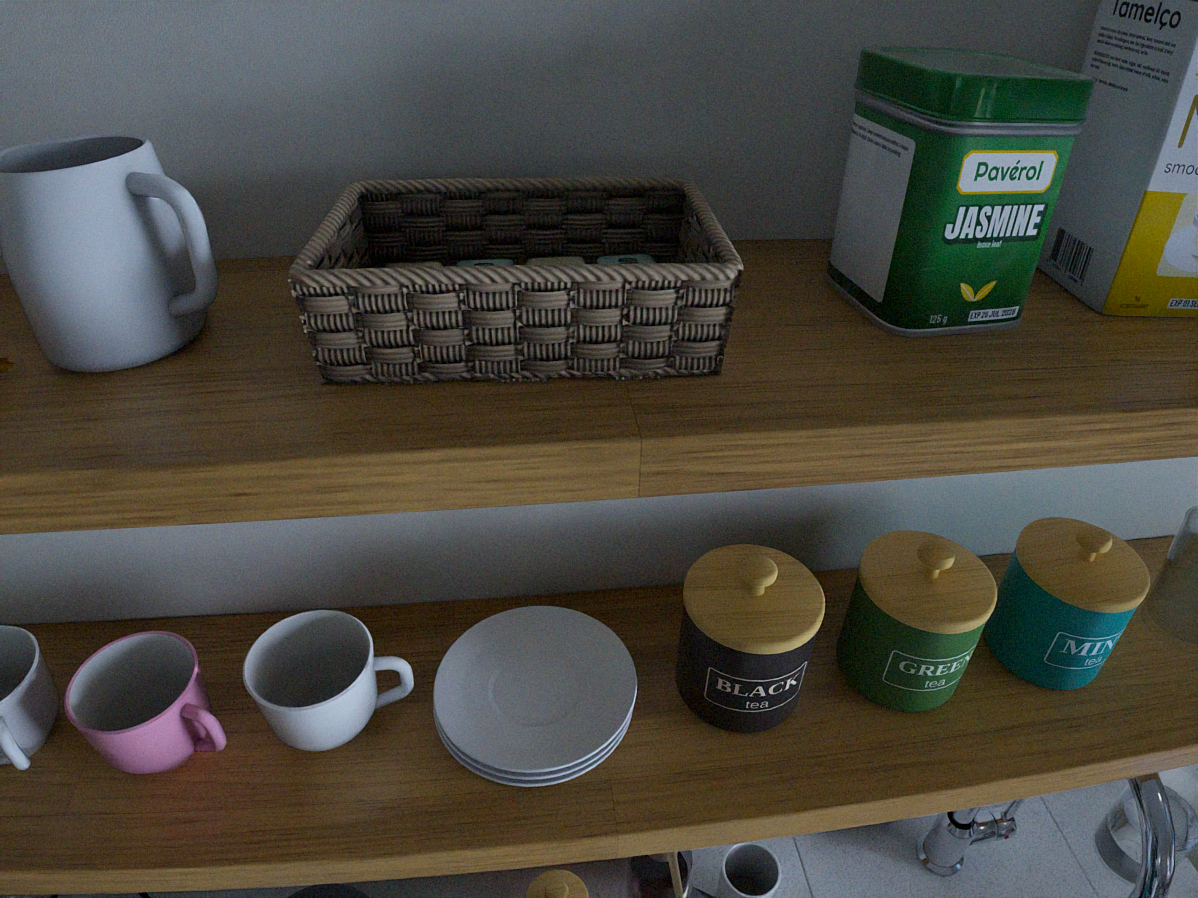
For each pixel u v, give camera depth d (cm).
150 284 30.0
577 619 53.6
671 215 38.7
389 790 45.4
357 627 48.0
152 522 27.2
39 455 26.3
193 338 33.0
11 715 42.5
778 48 39.3
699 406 29.6
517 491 28.3
